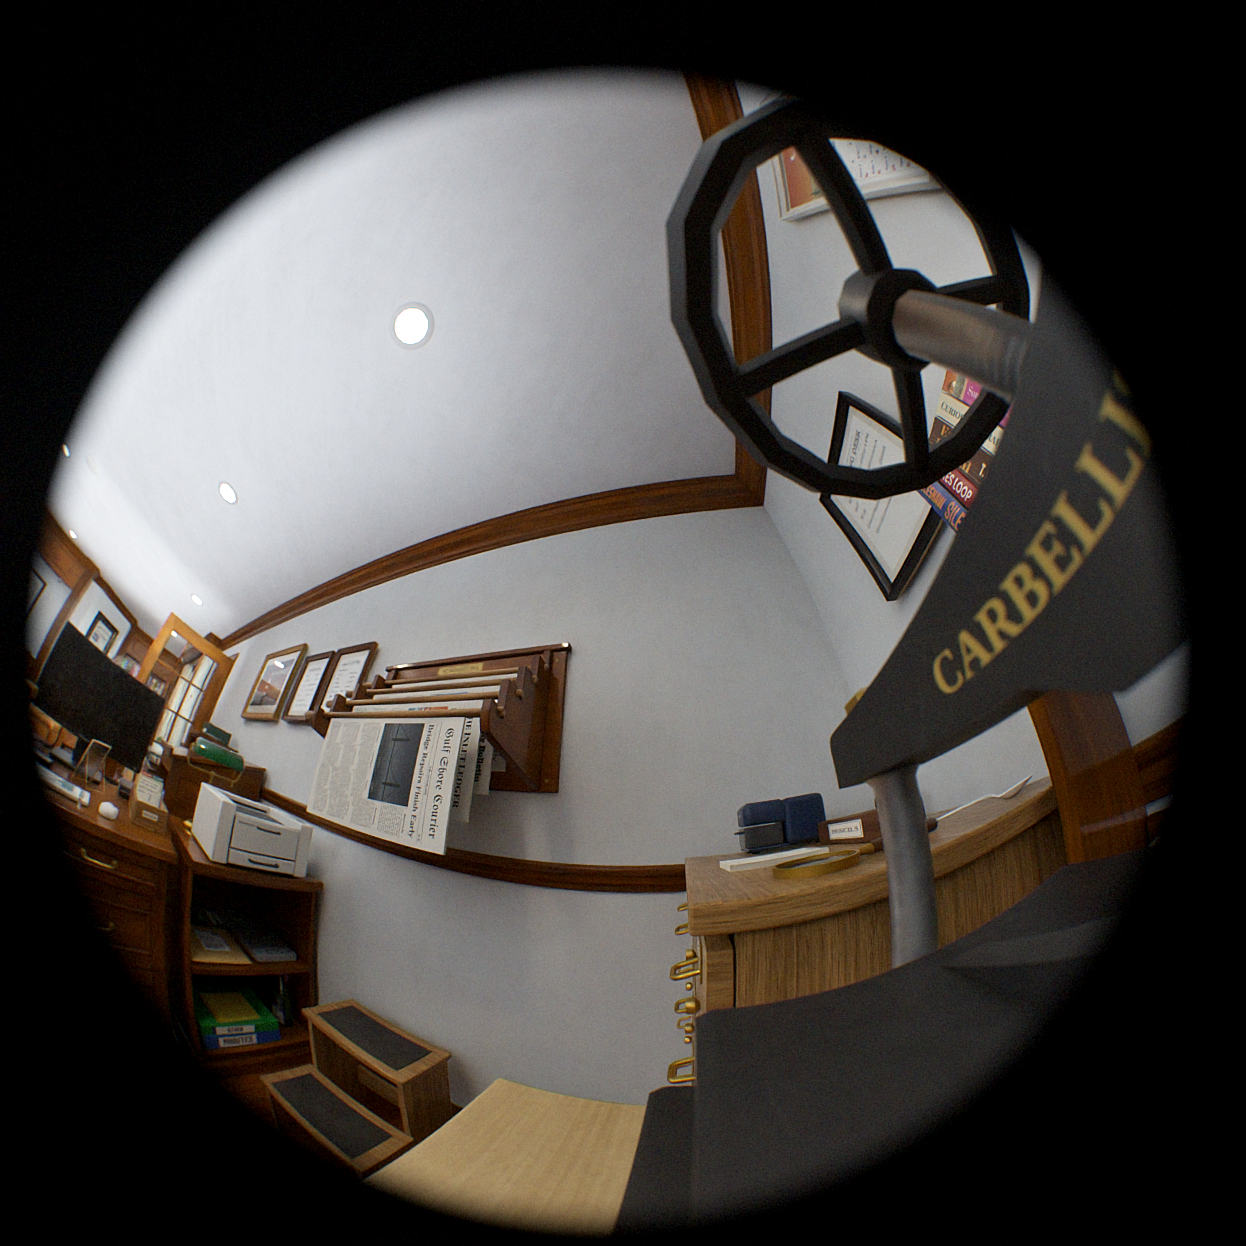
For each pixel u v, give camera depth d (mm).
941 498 204
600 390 964
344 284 435
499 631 1146
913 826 94
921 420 80
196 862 293
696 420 1050
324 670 1256
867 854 198
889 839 102
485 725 606
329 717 769
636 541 1253
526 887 661
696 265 54
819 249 266
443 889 679
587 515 1378
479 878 688
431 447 1104
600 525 1362
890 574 491
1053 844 79
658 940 541
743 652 888
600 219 429
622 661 962
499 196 323
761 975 134
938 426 171
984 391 58
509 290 624
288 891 651
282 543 1385
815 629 870
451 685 890
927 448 90
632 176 290
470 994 501
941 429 169
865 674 659
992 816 130
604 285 632
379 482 1202
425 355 771
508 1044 411
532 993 499
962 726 58
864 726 118
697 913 160
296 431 865
